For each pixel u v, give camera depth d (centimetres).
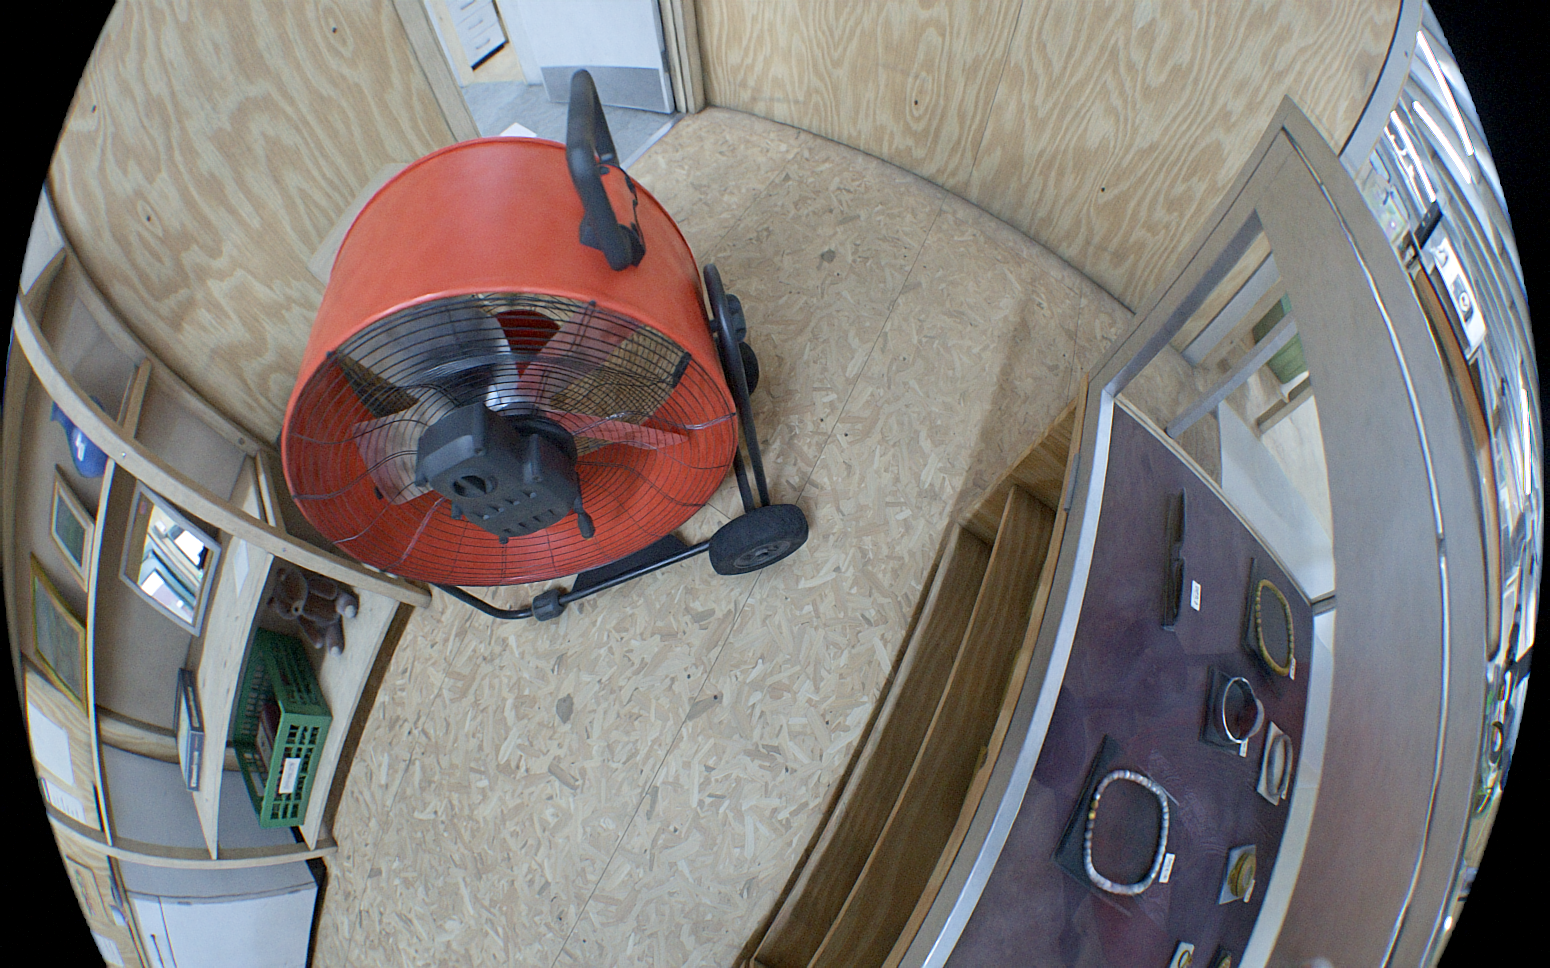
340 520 41.2
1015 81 88.2
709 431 71.2
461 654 85.2
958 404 103.2
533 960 62.1
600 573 87.7
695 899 69.4
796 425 102.0
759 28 116.2
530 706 81.9
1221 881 20.3
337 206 54.4
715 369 45.1
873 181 133.0
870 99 120.4
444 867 67.6
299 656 68.3
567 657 85.5
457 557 66.1
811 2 100.6
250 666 53.8
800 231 124.0
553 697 82.7
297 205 44.4
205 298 28.8
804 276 117.5
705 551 87.8
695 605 89.0
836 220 125.7
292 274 50.0
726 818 75.0
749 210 128.0
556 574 76.5
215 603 37.9
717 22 120.0
